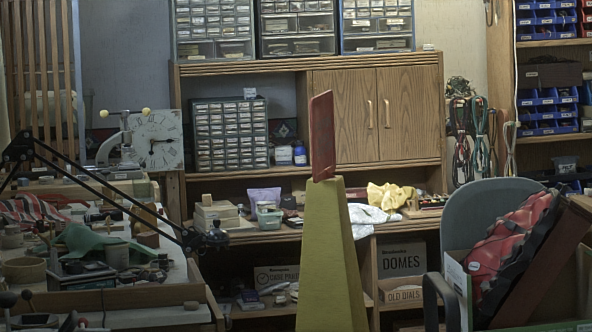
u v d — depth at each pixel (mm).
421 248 5524
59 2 5395
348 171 5706
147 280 3286
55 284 3087
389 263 5495
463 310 4088
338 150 5423
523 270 4065
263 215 5042
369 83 5448
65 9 4727
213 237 3266
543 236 4084
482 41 5885
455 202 4353
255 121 5362
